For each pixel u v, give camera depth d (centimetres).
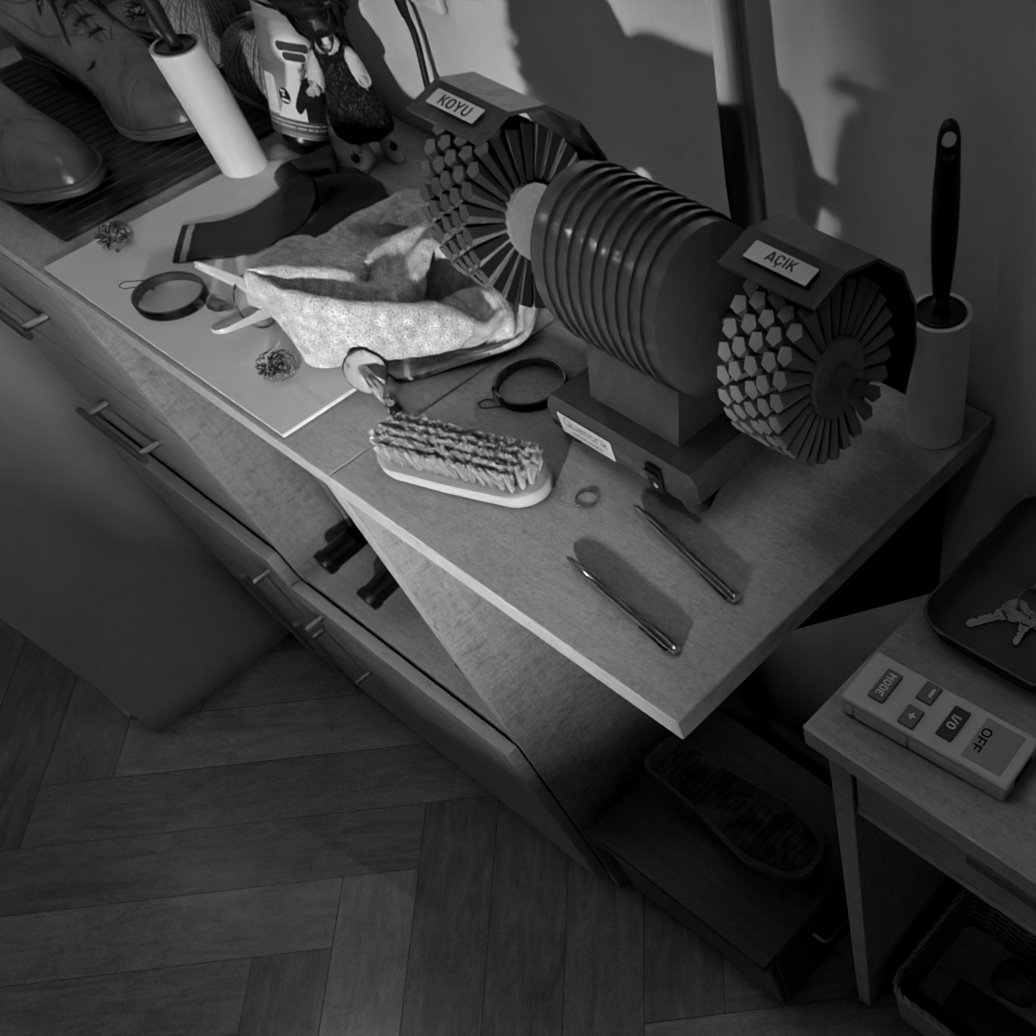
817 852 118.3
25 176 88.0
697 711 63.2
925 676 70.7
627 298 58.5
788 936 120.3
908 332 61.2
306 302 72.0
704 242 57.6
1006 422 75.0
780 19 61.5
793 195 71.8
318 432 75.5
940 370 67.1
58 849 157.3
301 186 90.6
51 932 150.3
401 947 148.2
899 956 137.8
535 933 149.0
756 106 67.9
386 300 75.3
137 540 147.5
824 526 69.9
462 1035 141.5
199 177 93.0
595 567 68.3
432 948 148.1
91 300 83.4
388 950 148.0
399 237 78.0
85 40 92.9
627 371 67.1
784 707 151.6
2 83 90.2
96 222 89.2
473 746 123.8
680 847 126.5
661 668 64.0
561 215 59.3
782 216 55.4
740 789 122.3
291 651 176.2
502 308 77.4
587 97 78.1
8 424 126.5
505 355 79.6
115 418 124.7
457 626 92.6
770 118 67.9
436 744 152.5
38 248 87.9
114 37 93.9
